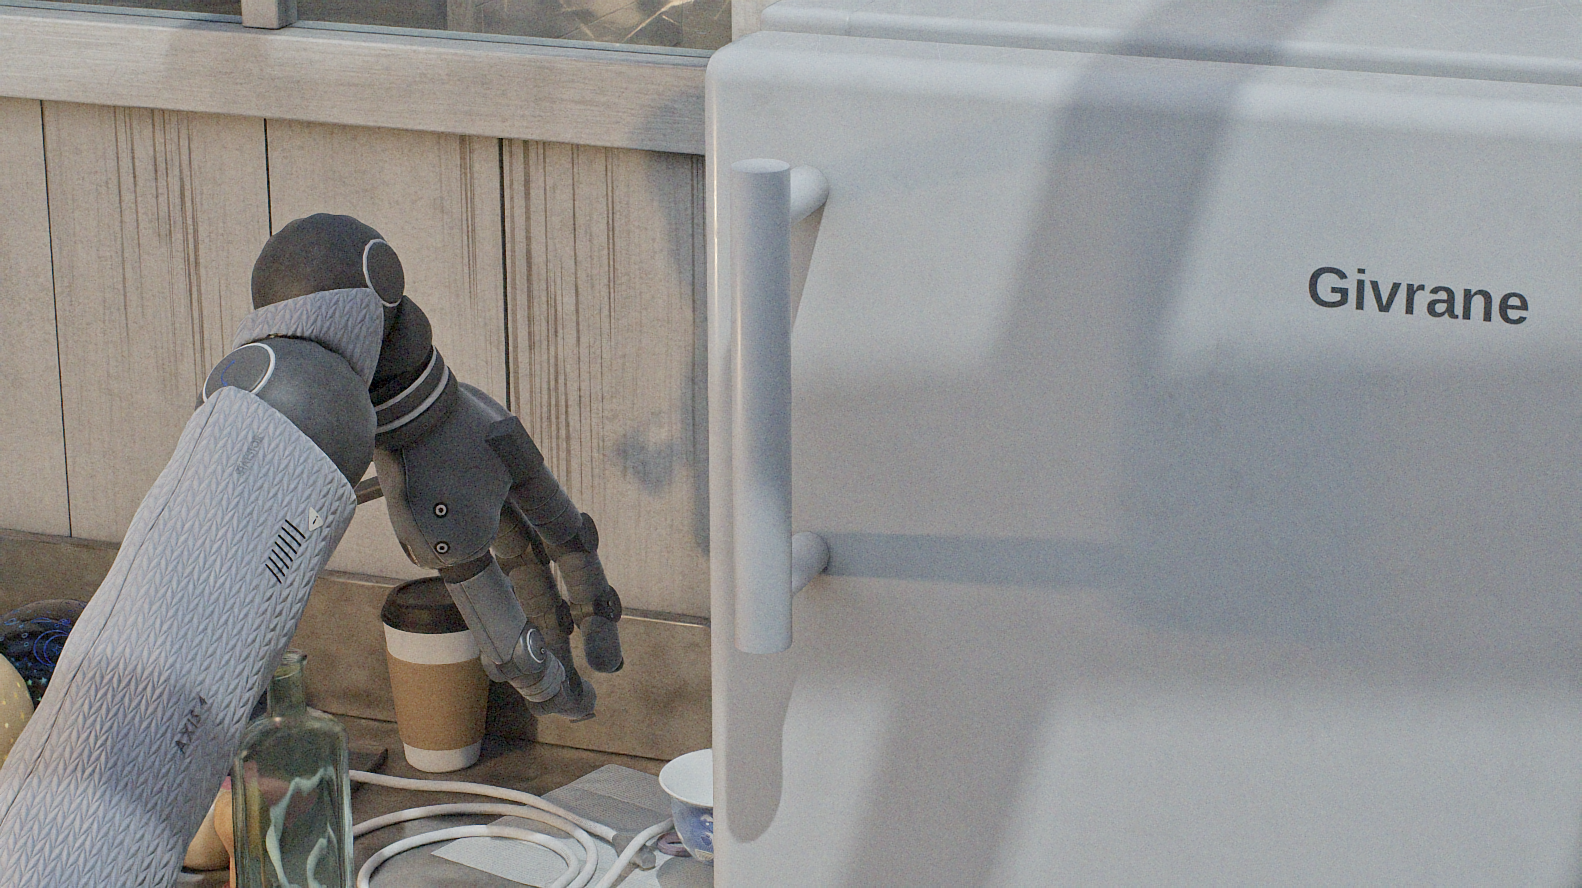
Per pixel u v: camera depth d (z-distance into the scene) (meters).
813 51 1.364
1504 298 1.287
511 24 7.574
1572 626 1.314
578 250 2.109
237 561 1.699
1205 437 1.342
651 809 2.100
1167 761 1.386
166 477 1.746
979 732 1.410
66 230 2.226
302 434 1.756
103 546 2.267
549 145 2.096
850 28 1.413
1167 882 1.401
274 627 1.711
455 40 2.104
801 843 1.452
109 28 2.156
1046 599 1.384
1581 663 1.317
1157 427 1.348
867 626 1.414
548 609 2.012
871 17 1.410
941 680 1.409
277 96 2.130
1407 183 1.288
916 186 1.353
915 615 1.405
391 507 1.895
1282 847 1.380
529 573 2.009
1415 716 1.345
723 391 1.406
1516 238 1.280
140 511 1.733
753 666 1.436
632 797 2.116
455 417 1.900
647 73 2.043
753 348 1.328
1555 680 1.322
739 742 1.449
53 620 2.103
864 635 1.415
